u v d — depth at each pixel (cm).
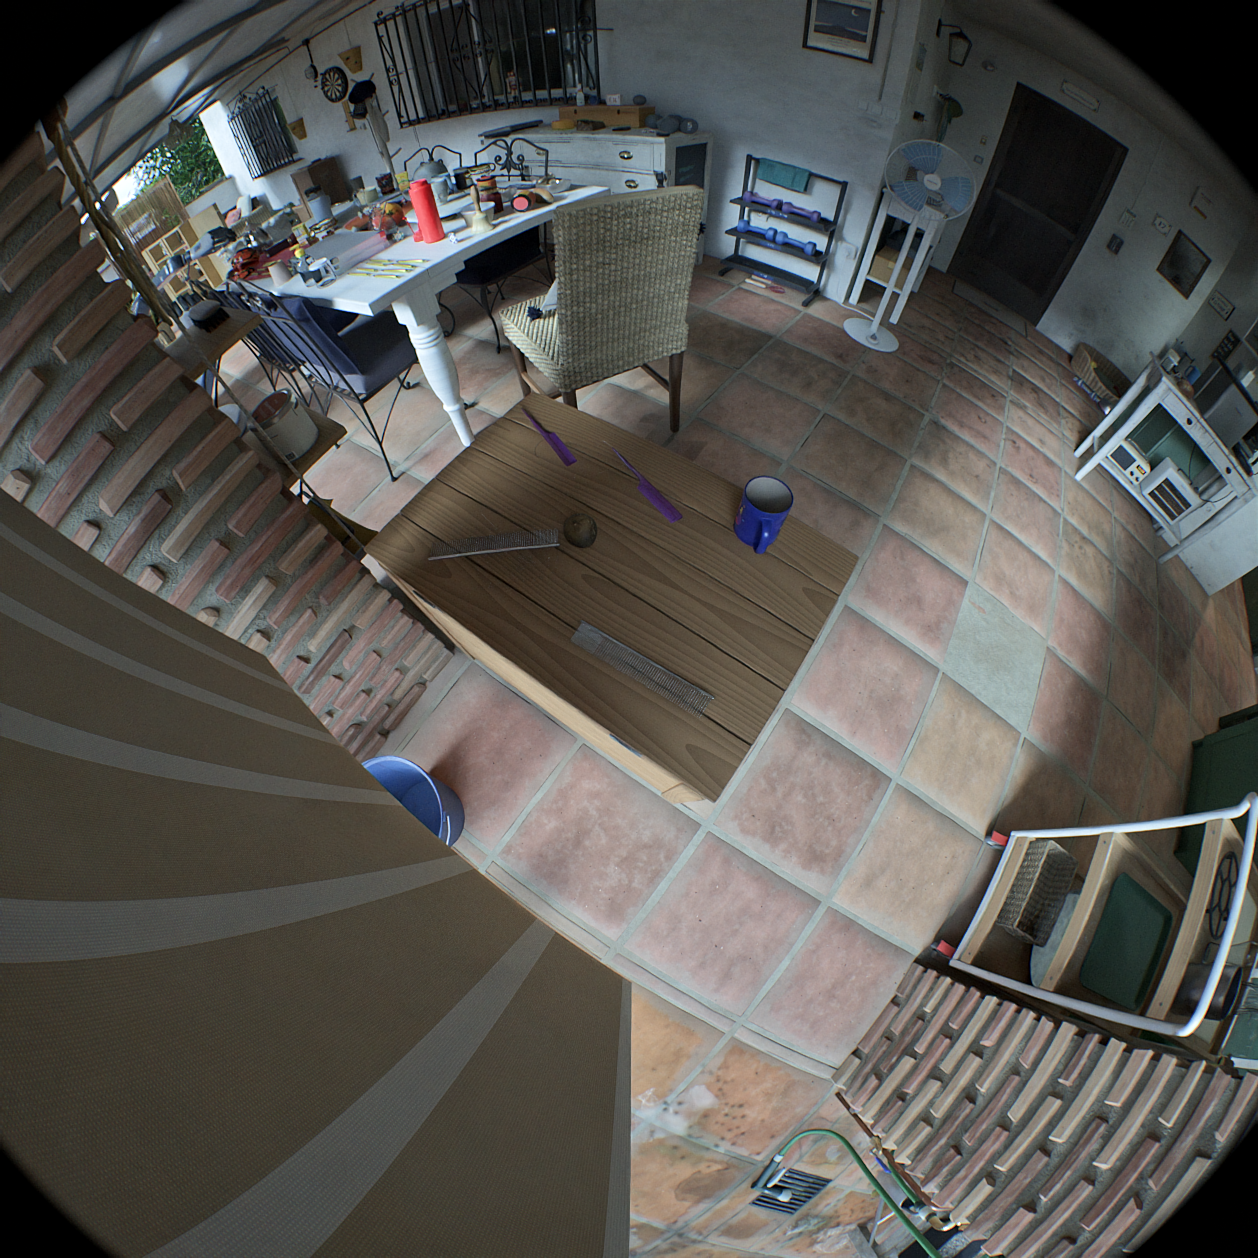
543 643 72.2
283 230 156.6
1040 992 55.3
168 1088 5.7
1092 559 144.0
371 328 131.9
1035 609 136.2
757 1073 92.6
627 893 112.7
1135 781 110.1
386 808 50.7
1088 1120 20.6
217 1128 5.8
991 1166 29.0
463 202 101.6
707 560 76.4
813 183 146.0
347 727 110.0
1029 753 118.7
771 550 76.8
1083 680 125.8
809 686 129.9
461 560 77.9
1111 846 61.8
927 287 223.1
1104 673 126.1
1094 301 159.4
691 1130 86.4
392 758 101.6
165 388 32.6
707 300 200.2
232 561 58.0
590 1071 24.9
